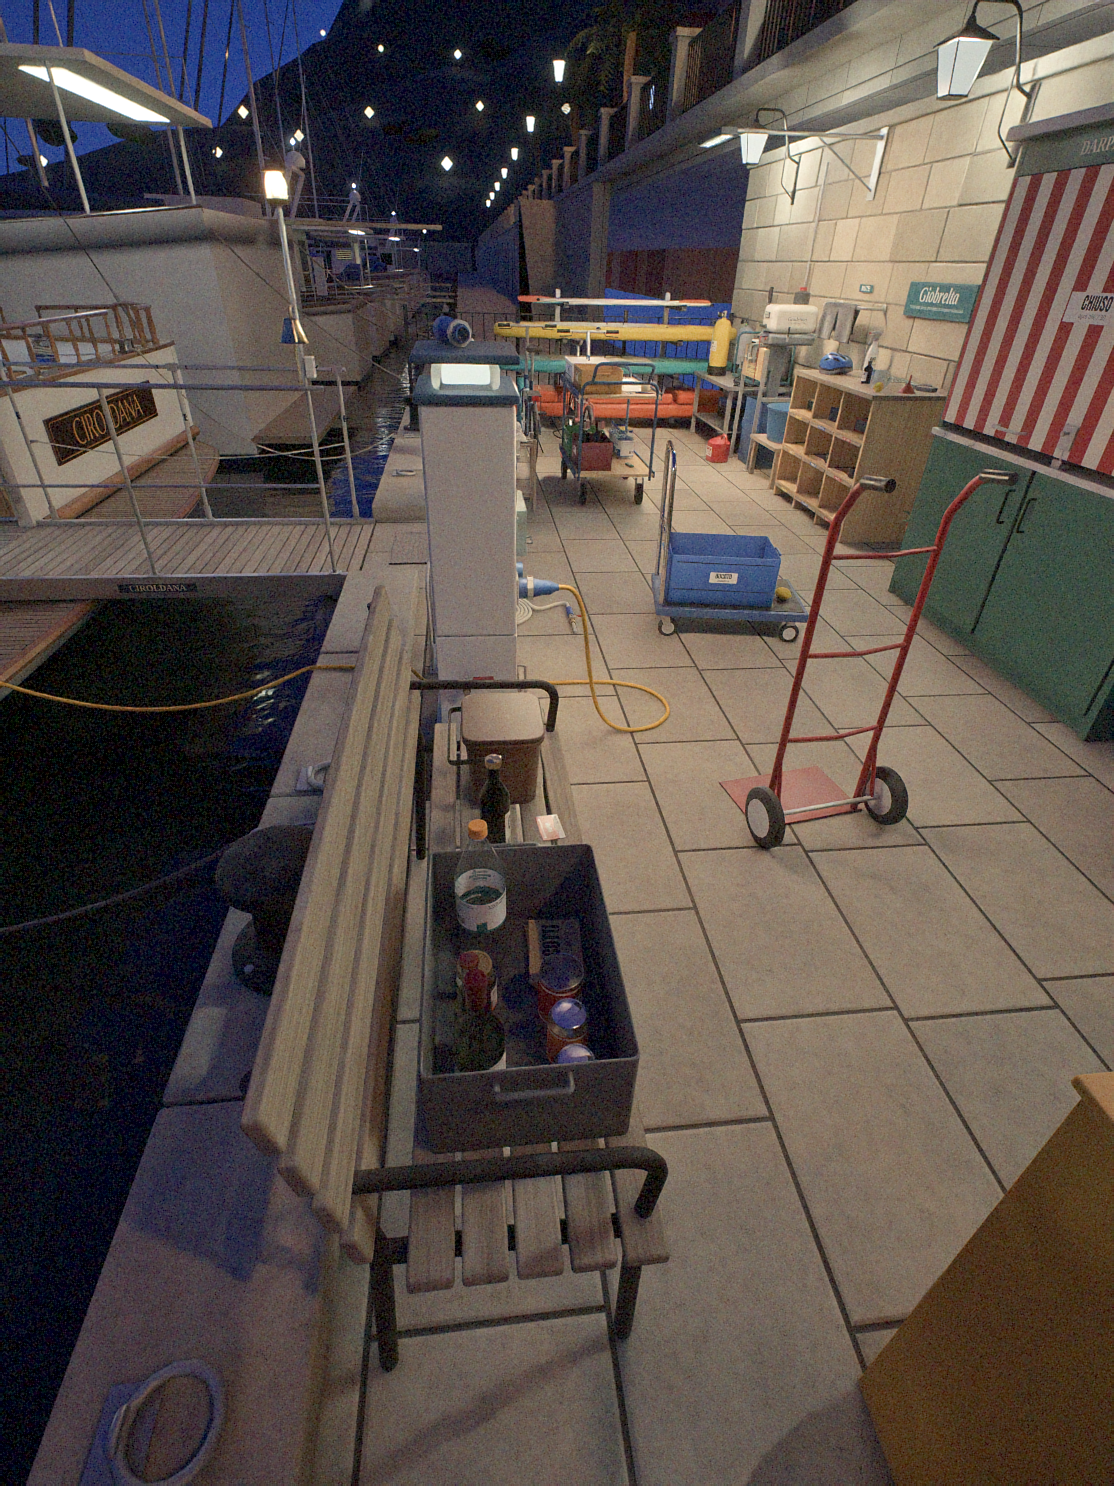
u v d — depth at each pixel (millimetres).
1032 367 3037
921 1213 1420
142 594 4028
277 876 1559
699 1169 1477
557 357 7863
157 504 5610
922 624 3812
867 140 5495
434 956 1255
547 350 15217
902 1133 1551
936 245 4739
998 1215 847
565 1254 1344
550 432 7866
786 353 6763
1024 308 3067
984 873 2233
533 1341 1235
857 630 3726
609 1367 1209
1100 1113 693
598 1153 900
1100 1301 708
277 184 3087
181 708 3055
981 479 1789
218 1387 1073
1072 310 2827
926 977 1897
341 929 988
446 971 1312
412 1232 966
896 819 2326
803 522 5303
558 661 3345
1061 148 2876
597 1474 1102
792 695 2101
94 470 5529
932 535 3750
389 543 4663
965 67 3757
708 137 5143
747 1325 1262
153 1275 1211
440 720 2874
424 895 2092
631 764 2670
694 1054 1692
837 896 2134
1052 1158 761
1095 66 3532
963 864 2265
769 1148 1516
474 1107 988
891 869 2237
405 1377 1191
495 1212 989
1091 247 2733
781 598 3590
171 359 7083
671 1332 1251
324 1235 1268
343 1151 844
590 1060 1051
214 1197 1313
